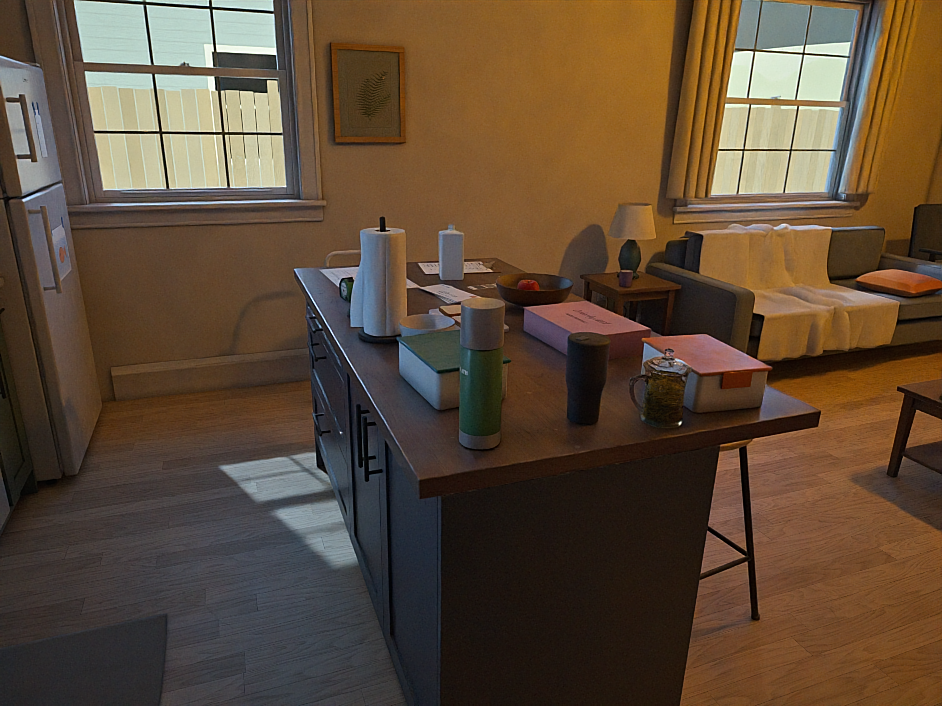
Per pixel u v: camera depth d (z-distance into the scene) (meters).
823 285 4.605
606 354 1.280
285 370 3.938
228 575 2.267
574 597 1.322
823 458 3.146
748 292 3.786
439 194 3.949
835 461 3.120
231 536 2.480
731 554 2.423
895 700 1.811
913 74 4.943
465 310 1.138
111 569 2.287
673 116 4.341
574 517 1.255
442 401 1.367
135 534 2.483
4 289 2.507
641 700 1.498
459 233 2.489
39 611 2.087
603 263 4.503
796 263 4.551
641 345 1.725
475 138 3.920
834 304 4.032
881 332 4.211
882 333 4.227
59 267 2.868
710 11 4.045
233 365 3.820
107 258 3.432
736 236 4.334
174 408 3.578
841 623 2.092
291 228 3.710
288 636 2.002
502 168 4.037
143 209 3.377
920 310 4.311
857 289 4.610
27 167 2.539
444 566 1.183
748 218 4.805
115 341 3.570
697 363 1.402
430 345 1.488
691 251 4.325
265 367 3.889
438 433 1.274
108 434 3.269
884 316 4.180
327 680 1.846
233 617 2.075
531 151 4.069
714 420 1.351
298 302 3.853
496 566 1.225
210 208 3.489
